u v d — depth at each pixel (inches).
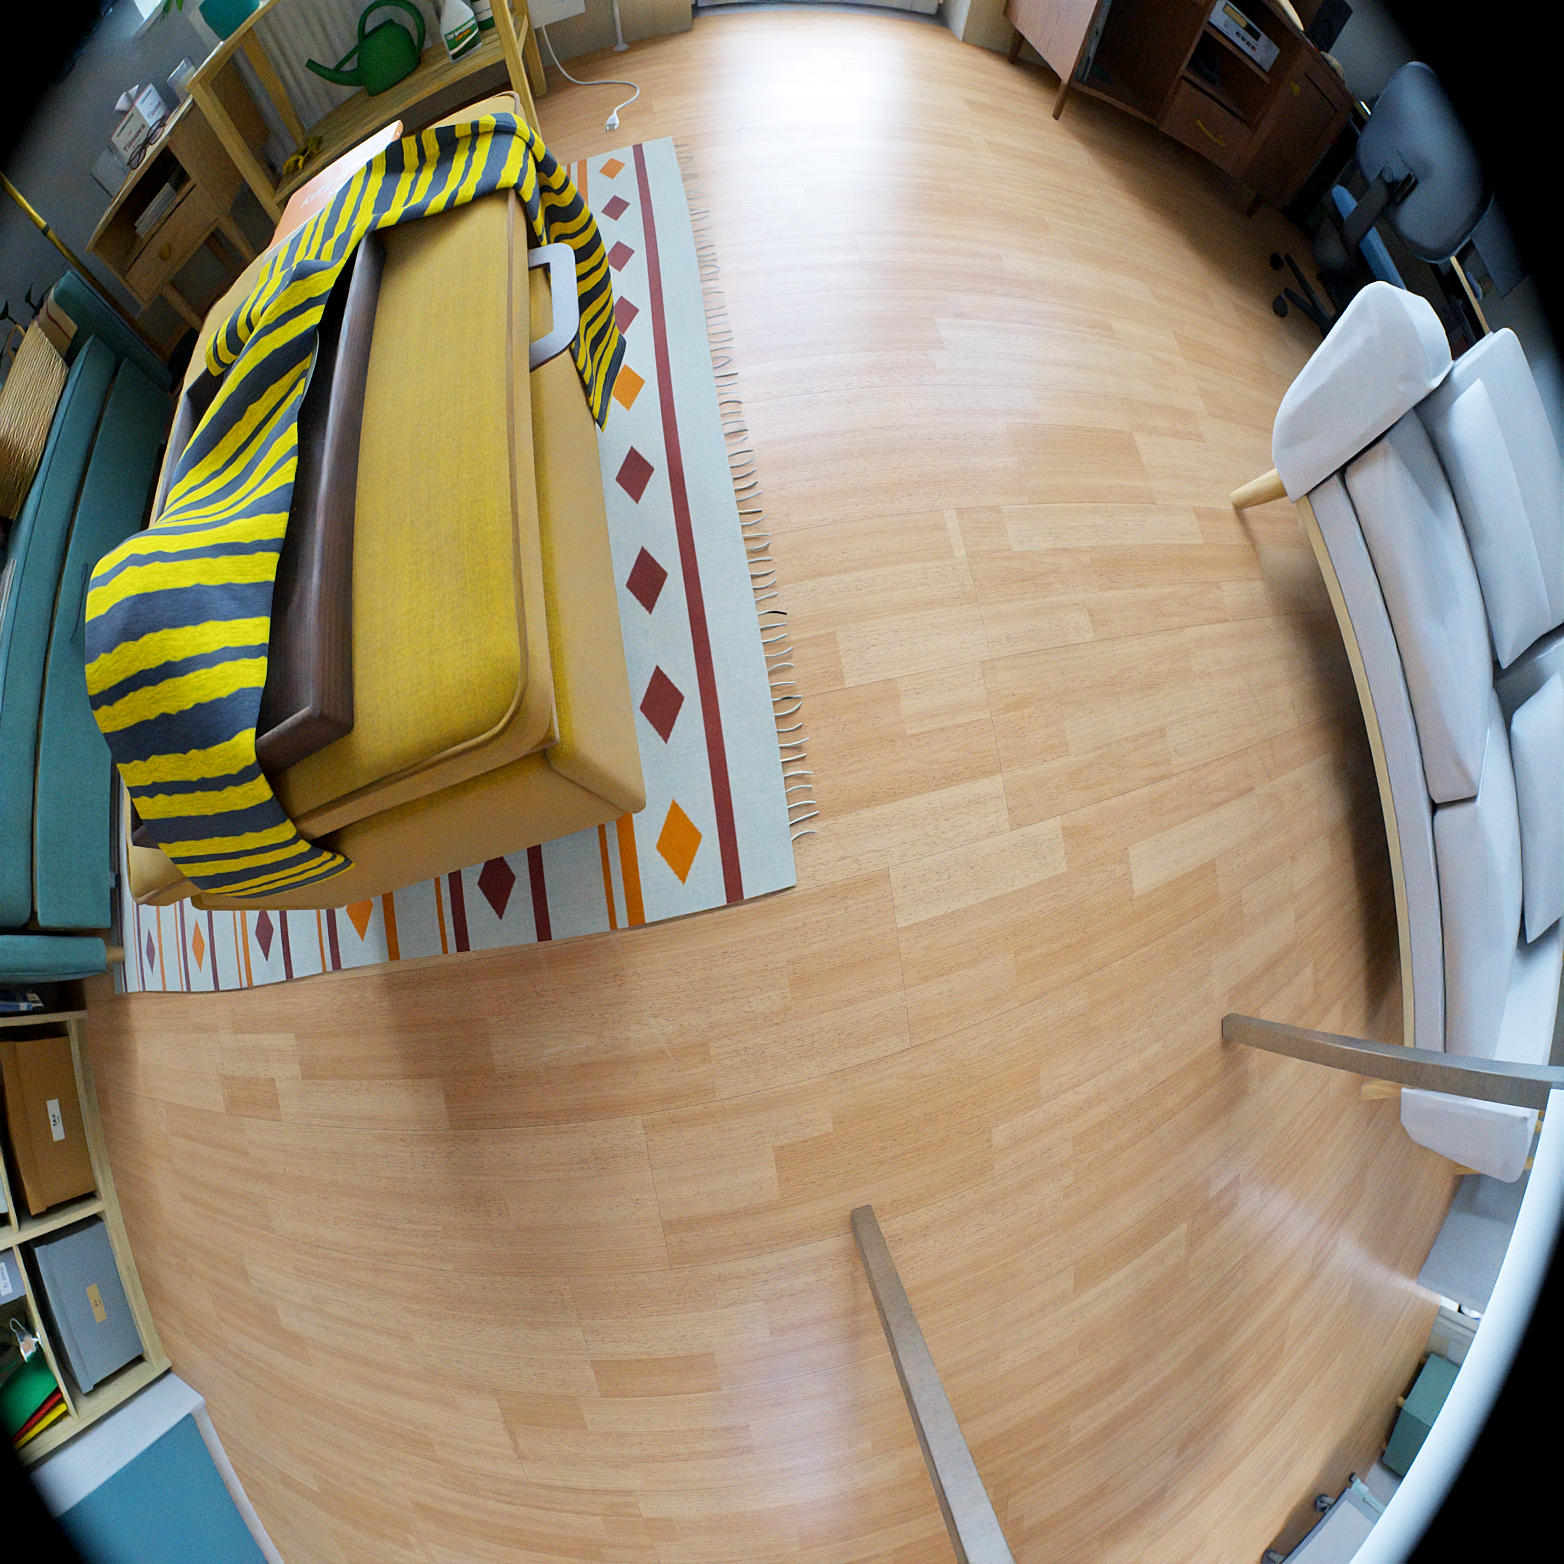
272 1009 25.97
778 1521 22.52
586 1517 22.42
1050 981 26.14
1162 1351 22.96
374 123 23.77
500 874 26.70
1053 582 28.37
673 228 31.12
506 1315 24.28
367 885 20.30
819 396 29.56
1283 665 28.02
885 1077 25.79
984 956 26.33
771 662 27.88
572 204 16.76
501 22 21.48
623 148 32.56
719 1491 22.90
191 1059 25.36
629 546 28.37
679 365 29.64
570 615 15.26
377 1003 26.14
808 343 30.01
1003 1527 21.70
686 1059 25.96
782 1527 22.44
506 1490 22.52
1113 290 31.37
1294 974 25.63
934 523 28.69
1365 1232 21.96
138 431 25.08
